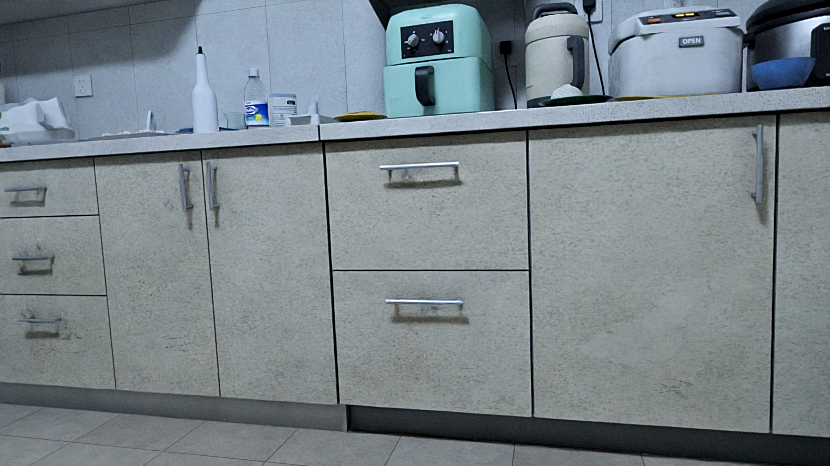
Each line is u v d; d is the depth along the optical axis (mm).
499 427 1350
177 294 1465
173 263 1458
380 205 1292
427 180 1257
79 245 1531
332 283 1361
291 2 1902
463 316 1268
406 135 1253
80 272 1540
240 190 1383
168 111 2073
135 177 1460
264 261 1387
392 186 1280
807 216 1070
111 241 1502
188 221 1432
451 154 1236
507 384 1258
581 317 1200
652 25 1183
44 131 1744
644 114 1103
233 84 1992
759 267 1100
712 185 1107
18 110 1703
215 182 1399
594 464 1228
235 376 1445
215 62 2001
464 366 1280
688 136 1109
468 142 1224
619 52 1281
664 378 1169
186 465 1301
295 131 1302
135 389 1533
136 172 1458
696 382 1153
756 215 1092
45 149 1497
